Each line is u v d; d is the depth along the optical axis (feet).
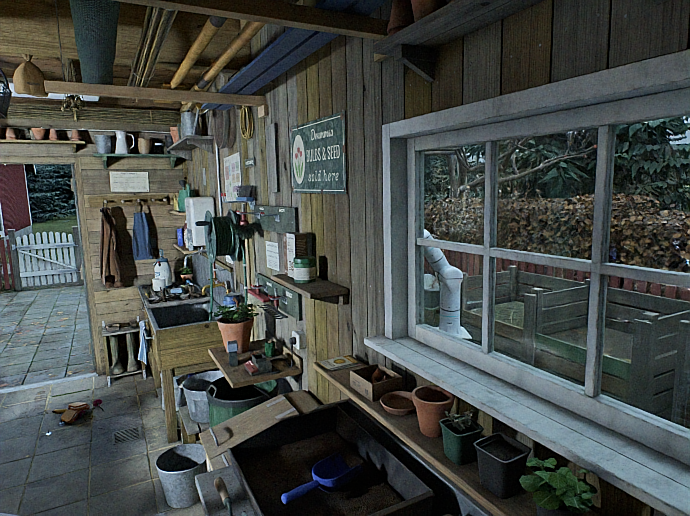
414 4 3.568
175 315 13.609
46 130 13.756
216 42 8.152
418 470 4.569
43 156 13.799
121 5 7.415
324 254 6.375
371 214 5.164
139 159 15.012
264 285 8.790
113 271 14.491
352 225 5.588
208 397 7.668
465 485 3.221
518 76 3.232
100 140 13.969
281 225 7.644
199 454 9.391
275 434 5.311
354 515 4.193
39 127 13.666
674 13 2.339
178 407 12.036
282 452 5.193
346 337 6.004
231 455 4.928
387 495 4.448
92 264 14.736
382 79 4.732
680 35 2.324
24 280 29.309
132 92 6.977
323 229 6.344
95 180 14.504
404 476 4.402
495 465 3.043
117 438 11.257
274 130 7.552
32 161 13.683
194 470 8.631
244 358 8.029
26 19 6.870
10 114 11.580
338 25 4.225
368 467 4.916
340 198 5.802
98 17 4.243
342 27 4.246
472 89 3.629
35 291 28.854
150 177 15.231
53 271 29.907
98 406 12.999
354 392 4.711
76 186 14.378
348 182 5.584
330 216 6.098
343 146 5.572
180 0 3.592
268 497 4.462
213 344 11.164
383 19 4.435
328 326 6.472
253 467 4.977
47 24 6.995
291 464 4.964
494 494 3.102
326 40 5.031
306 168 6.624
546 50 3.017
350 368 5.341
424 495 3.982
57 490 9.342
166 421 10.892
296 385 7.871
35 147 13.678
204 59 8.092
